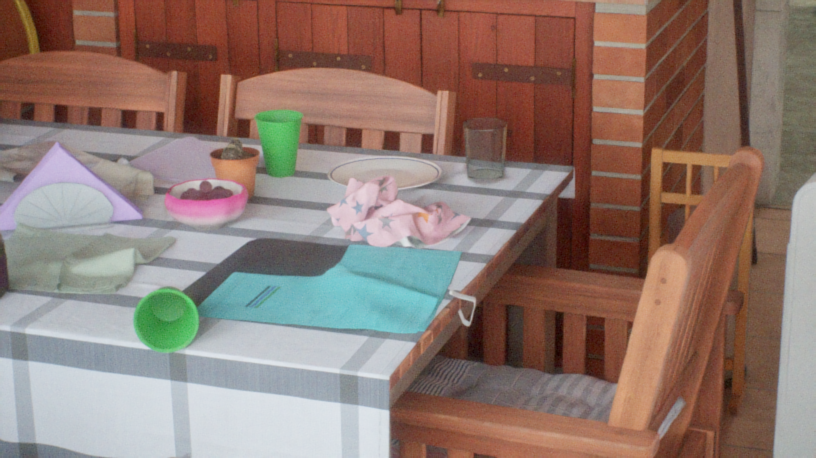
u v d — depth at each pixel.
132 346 2.159
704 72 4.392
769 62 5.041
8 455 2.276
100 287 2.338
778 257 4.723
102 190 2.604
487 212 2.657
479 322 3.958
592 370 3.876
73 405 2.219
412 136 3.040
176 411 2.169
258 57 3.934
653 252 3.726
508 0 3.680
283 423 2.120
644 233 3.798
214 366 2.127
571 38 3.659
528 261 2.893
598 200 3.737
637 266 3.756
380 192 2.546
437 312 2.247
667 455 2.773
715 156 3.611
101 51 4.050
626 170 3.692
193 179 2.841
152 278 2.388
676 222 3.796
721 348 2.709
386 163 2.891
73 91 3.263
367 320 2.193
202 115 4.034
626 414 2.222
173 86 3.165
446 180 2.826
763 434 3.637
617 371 2.803
